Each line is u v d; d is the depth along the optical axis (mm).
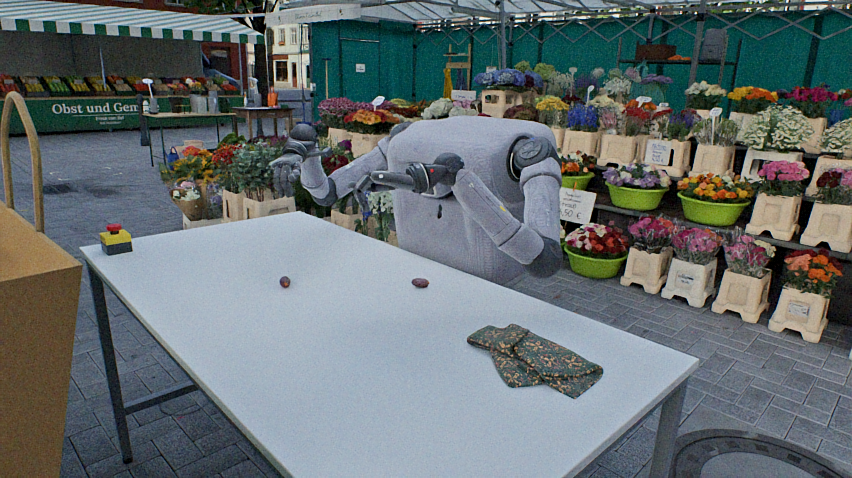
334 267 1481
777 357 2651
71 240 4143
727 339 2832
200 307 1201
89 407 2089
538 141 1345
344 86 9796
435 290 1342
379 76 10297
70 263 299
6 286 270
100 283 1608
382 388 911
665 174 3822
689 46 7180
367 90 10190
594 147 4654
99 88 11392
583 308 3182
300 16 7641
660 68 7493
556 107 4665
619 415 854
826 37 6035
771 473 1838
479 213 1126
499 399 889
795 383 2415
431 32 10394
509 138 1376
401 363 993
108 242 1505
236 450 1885
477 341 1044
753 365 2569
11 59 11991
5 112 381
